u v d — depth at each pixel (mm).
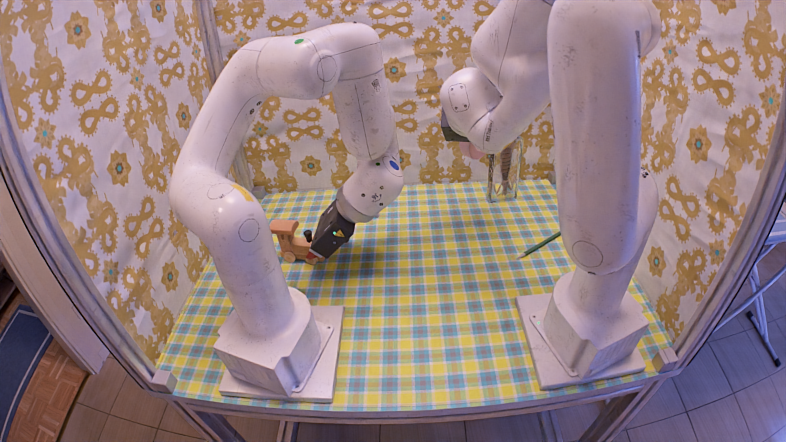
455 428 1180
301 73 382
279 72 391
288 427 997
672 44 439
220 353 456
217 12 692
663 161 515
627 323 437
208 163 444
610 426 576
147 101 533
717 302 360
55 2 282
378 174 569
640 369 452
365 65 455
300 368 473
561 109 276
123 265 471
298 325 483
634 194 268
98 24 382
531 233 757
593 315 449
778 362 1027
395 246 752
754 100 294
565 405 494
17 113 261
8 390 1091
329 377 495
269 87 421
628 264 392
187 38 641
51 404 1126
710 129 390
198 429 574
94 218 413
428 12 710
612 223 283
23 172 266
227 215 364
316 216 860
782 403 867
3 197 881
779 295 1367
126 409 1199
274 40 408
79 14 337
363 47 438
